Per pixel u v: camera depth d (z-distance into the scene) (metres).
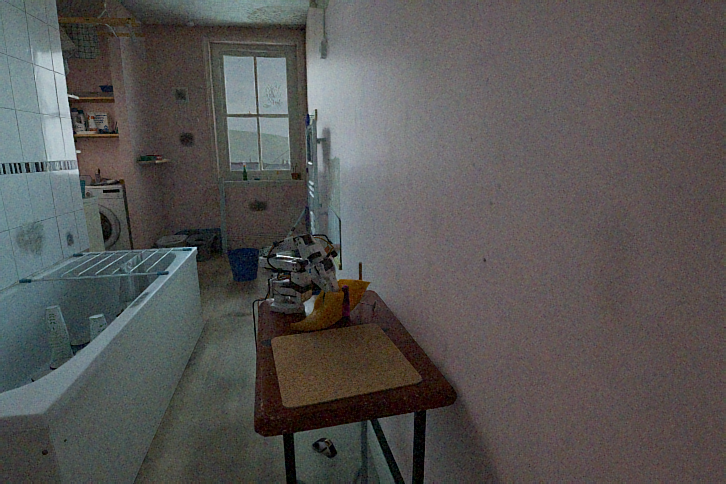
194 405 1.798
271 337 0.894
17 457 0.899
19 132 1.846
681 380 0.291
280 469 1.427
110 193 3.762
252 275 3.609
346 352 0.819
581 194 0.387
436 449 0.838
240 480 1.375
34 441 0.900
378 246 1.292
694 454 0.281
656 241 0.308
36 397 0.928
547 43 0.423
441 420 0.801
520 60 0.473
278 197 4.764
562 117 0.407
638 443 0.331
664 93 0.293
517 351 0.514
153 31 4.109
